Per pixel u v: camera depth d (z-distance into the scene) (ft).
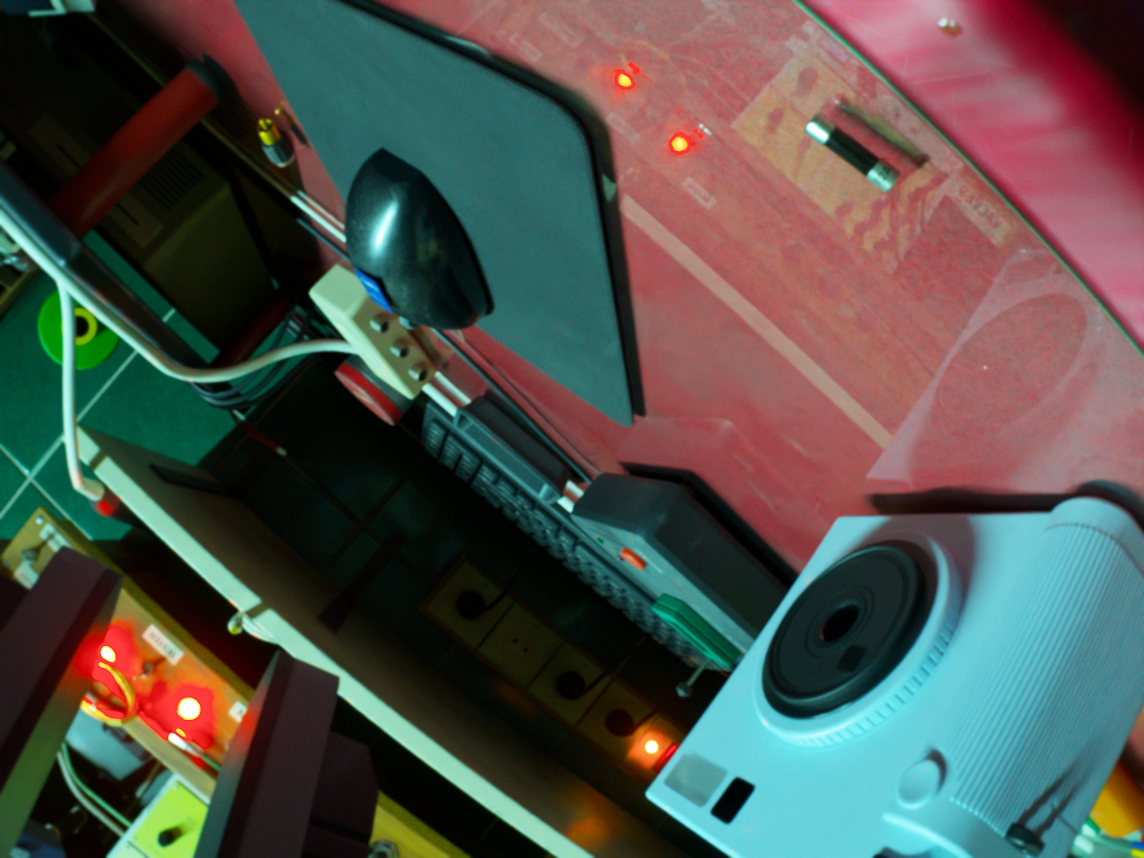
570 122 0.704
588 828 2.480
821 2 0.433
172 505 2.144
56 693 0.197
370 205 1.036
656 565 1.398
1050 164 0.410
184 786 2.095
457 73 0.757
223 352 2.554
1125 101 0.373
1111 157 0.384
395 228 1.037
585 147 0.724
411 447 3.763
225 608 3.472
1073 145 0.392
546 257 0.982
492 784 2.077
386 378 1.991
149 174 1.826
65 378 1.781
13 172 1.121
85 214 1.236
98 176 1.234
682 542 1.349
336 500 3.658
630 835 2.999
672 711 3.835
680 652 2.625
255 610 2.014
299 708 0.240
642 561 1.434
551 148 0.761
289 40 0.950
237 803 0.201
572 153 0.743
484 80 0.736
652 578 1.534
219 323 2.508
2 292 3.307
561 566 3.651
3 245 1.672
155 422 3.522
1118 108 0.373
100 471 1.974
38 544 2.048
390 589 3.648
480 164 0.891
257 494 3.581
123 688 1.985
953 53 0.399
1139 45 0.380
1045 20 0.369
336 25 0.834
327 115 1.079
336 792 0.237
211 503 2.782
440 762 2.055
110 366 3.508
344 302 1.733
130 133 1.254
